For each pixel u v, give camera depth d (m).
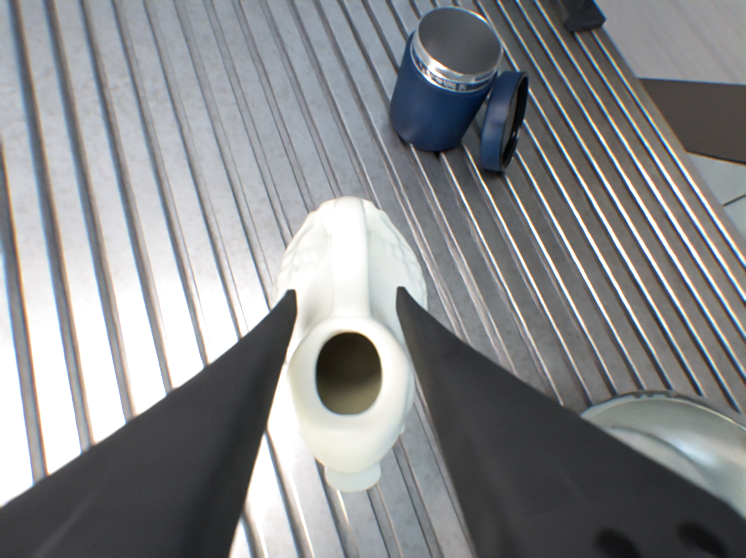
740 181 0.753
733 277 0.409
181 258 0.321
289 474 0.275
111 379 0.273
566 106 0.446
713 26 0.718
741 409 0.359
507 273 0.360
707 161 0.795
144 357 0.281
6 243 0.293
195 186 0.332
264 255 0.323
